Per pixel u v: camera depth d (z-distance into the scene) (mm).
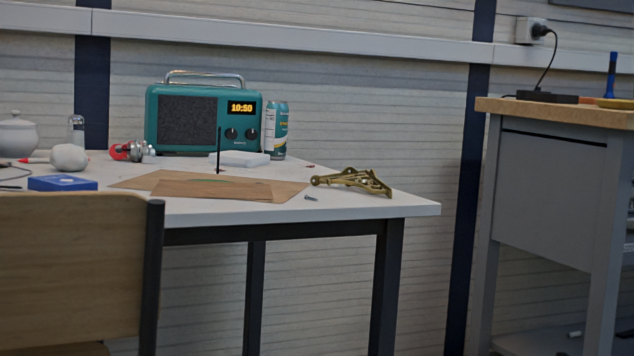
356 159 2051
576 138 1825
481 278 2132
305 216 1158
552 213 1898
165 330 1874
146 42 1745
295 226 1210
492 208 2093
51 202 844
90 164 1469
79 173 1353
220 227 1151
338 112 2003
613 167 1718
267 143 1692
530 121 1964
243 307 1963
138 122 1765
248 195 1220
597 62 2347
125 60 1729
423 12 2076
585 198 1803
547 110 1856
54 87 1667
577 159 1824
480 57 2138
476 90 2200
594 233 1779
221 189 1261
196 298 1899
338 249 2069
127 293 911
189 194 1199
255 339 1859
